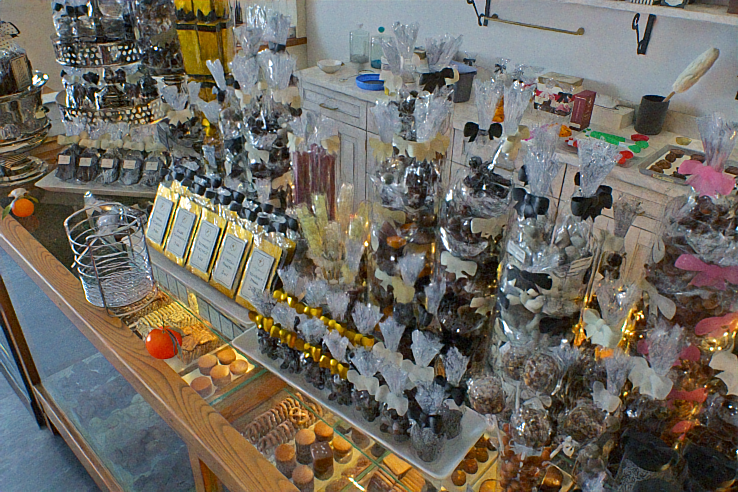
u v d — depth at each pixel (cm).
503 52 268.5
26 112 148.8
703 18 189.5
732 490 68.5
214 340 172.3
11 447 204.1
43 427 211.9
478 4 268.4
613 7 207.5
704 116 219.8
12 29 143.8
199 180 122.8
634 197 198.1
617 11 227.7
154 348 96.6
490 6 264.6
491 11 265.2
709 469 65.4
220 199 113.7
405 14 299.4
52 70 462.6
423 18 292.6
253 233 113.9
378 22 313.9
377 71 298.3
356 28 326.6
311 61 363.0
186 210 120.8
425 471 77.1
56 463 198.8
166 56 151.8
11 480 192.8
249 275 108.9
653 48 223.5
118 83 180.1
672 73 222.1
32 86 156.2
